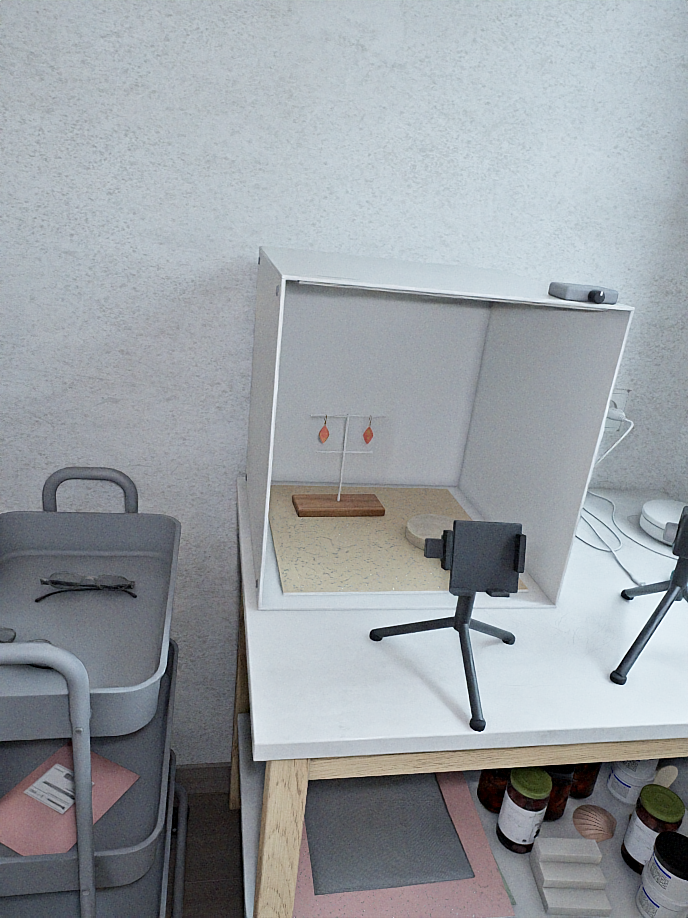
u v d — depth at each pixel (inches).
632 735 27.58
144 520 43.94
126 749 41.29
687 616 35.88
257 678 27.55
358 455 47.00
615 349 30.64
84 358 42.80
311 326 43.01
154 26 36.86
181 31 37.16
